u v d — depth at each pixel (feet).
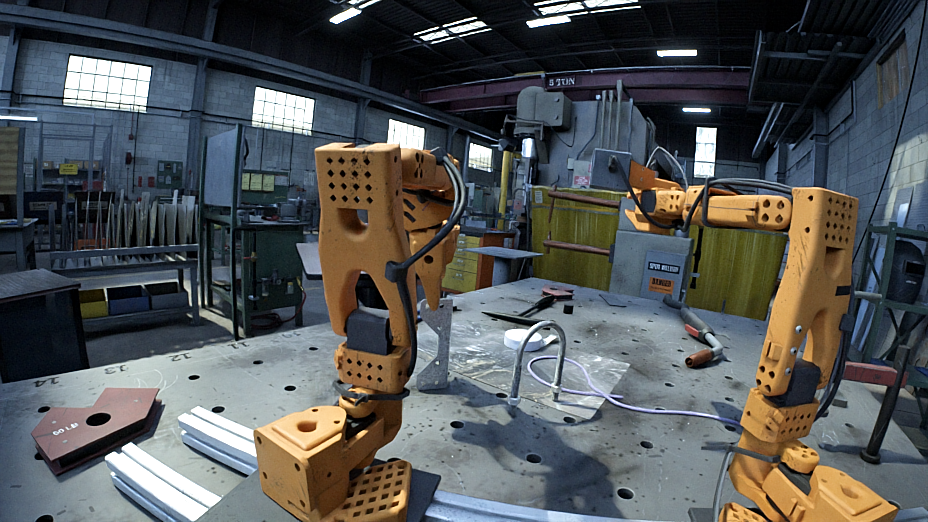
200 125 31.243
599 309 3.351
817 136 19.652
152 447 0.914
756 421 0.700
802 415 0.656
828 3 10.158
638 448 1.243
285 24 36.245
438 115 56.088
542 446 1.260
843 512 0.428
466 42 42.039
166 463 0.868
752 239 10.187
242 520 0.642
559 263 14.506
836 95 16.293
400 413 0.959
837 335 0.638
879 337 8.919
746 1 23.447
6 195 9.544
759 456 0.676
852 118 14.507
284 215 9.439
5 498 0.493
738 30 28.321
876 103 11.357
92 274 6.529
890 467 0.886
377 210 0.722
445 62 50.092
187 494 0.692
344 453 0.698
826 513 0.459
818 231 0.600
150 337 7.584
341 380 0.893
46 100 19.205
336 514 0.664
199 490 0.709
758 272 10.212
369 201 0.724
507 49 43.622
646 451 1.222
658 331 2.755
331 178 0.711
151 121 27.252
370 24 38.279
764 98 20.909
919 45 6.878
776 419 0.647
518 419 1.441
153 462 0.747
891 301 4.196
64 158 21.502
